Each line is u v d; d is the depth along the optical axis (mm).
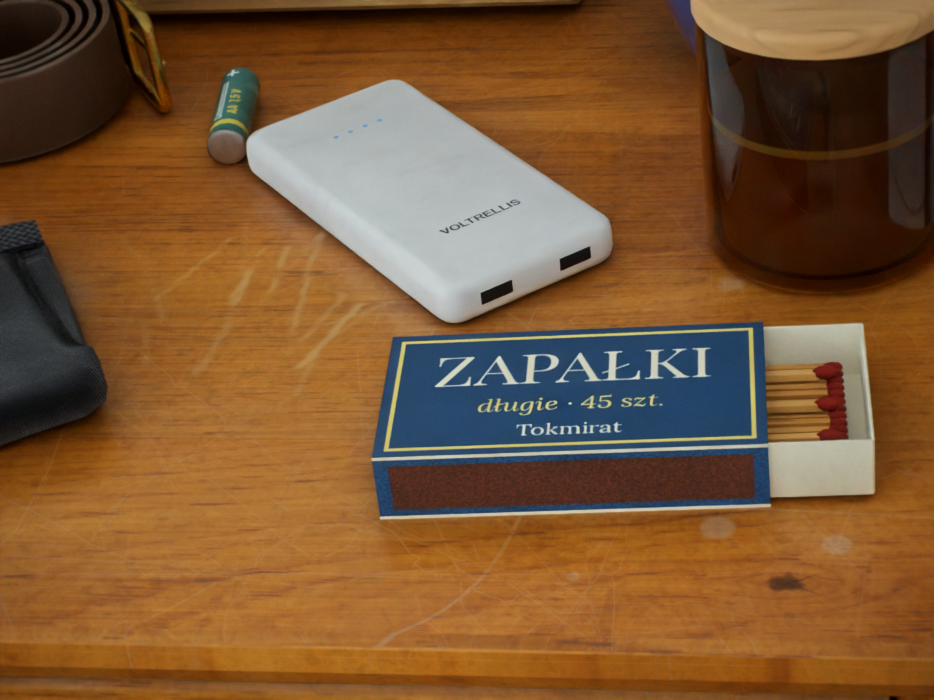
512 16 995
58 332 802
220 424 781
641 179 880
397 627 692
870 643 668
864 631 672
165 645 700
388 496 728
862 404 752
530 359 755
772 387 751
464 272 809
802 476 715
